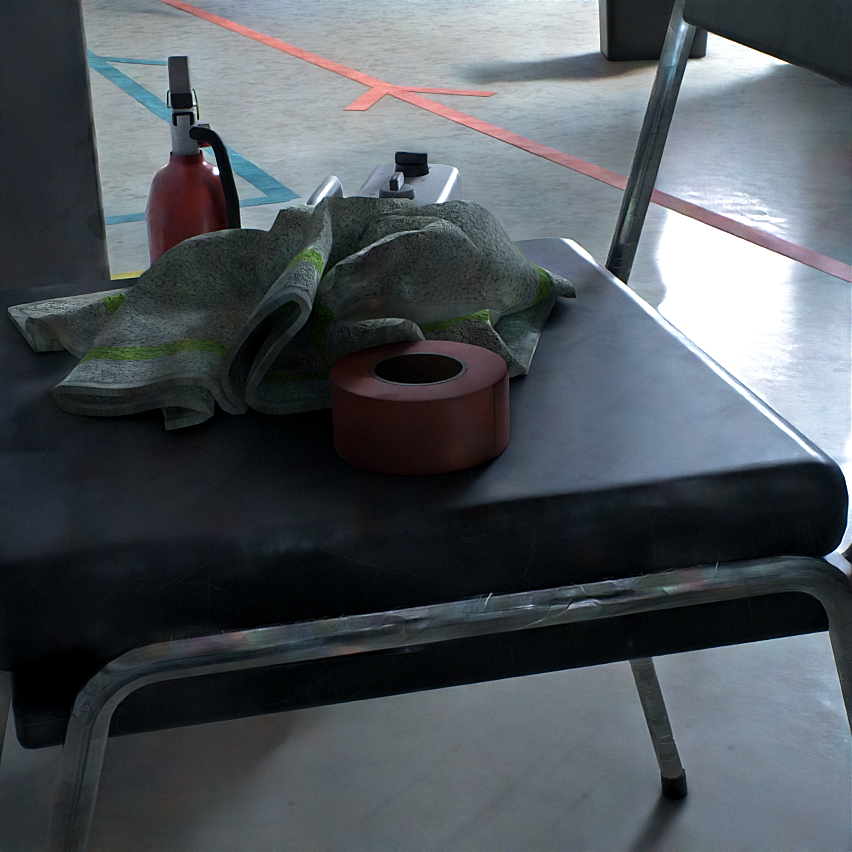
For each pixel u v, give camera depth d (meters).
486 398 0.750
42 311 0.973
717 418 0.801
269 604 0.703
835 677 1.474
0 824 1.313
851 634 0.740
